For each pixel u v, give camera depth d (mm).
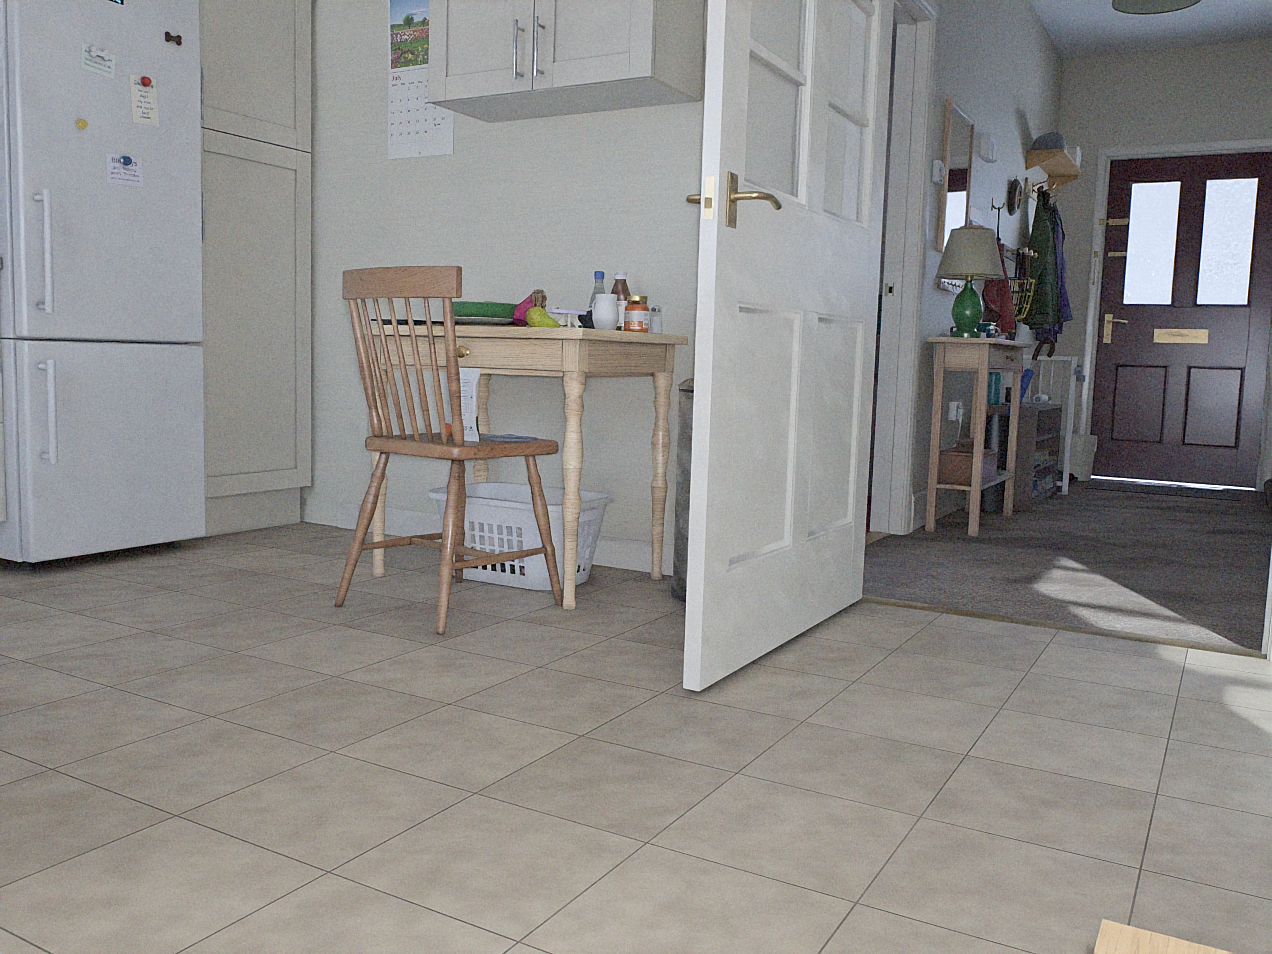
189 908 1281
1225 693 2279
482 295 3650
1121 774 1802
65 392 3084
